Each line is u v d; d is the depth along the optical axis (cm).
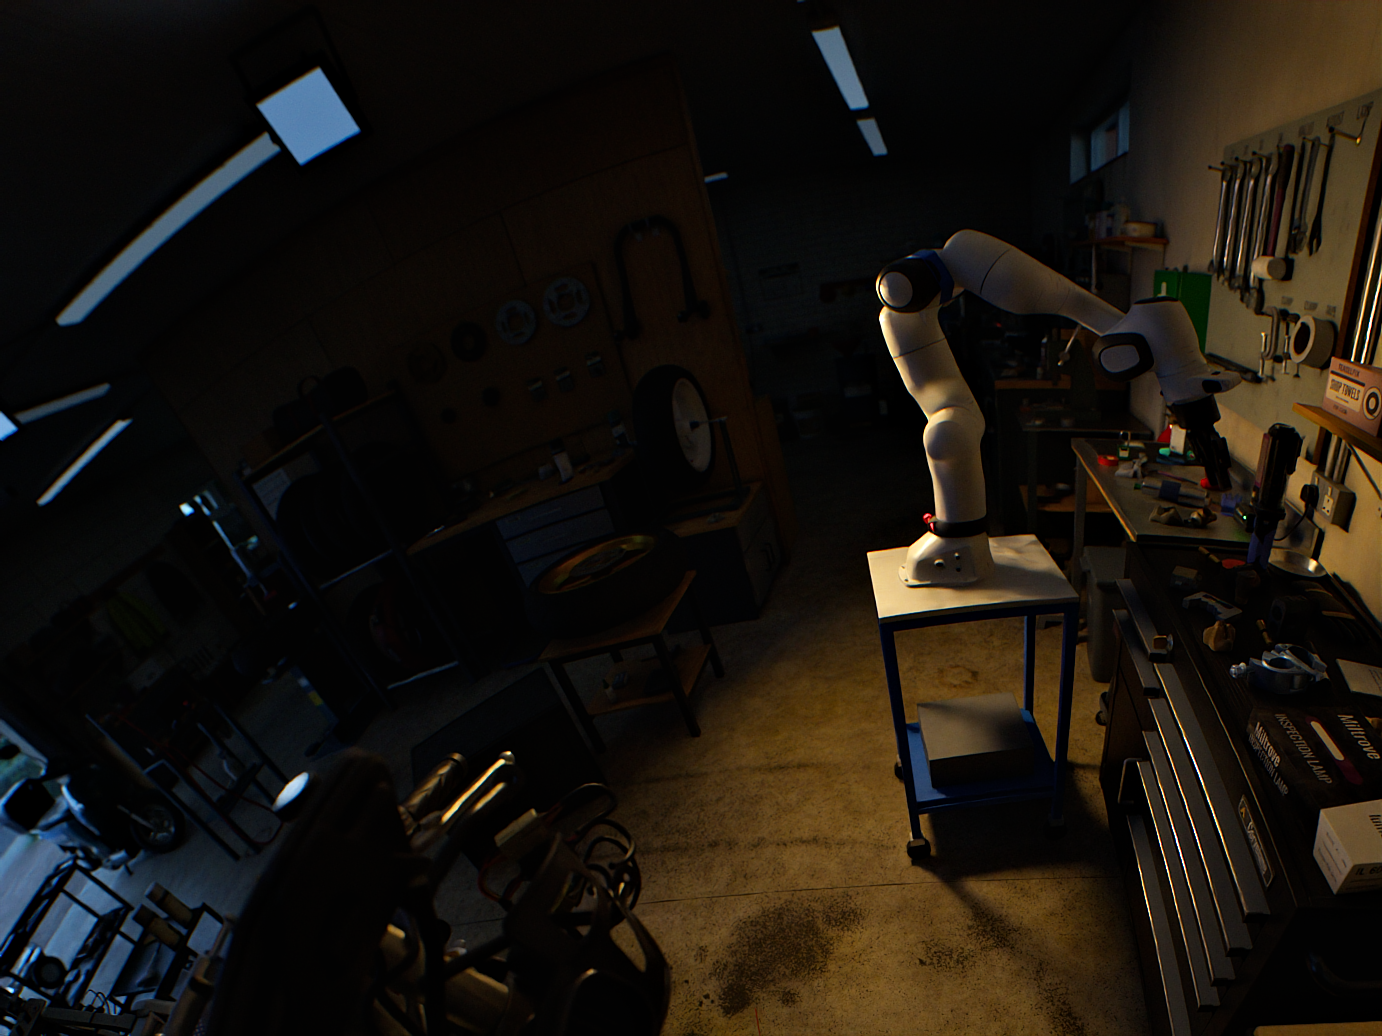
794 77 124.4
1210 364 133.5
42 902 137.9
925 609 123.6
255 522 215.3
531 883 39.0
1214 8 58.9
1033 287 67.6
